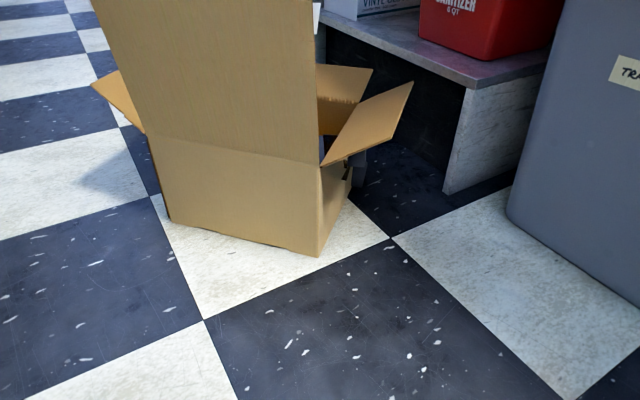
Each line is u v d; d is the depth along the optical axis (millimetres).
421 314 532
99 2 445
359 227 667
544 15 665
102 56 1328
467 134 666
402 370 471
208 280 576
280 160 524
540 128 570
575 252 590
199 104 503
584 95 503
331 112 690
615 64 461
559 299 553
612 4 445
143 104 535
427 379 462
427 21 732
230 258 611
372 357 483
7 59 1302
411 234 654
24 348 491
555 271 593
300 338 503
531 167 605
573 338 505
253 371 469
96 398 444
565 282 576
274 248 628
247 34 414
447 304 545
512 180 776
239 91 469
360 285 570
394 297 554
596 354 488
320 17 916
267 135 502
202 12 413
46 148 863
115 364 475
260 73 442
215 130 525
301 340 501
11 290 561
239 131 513
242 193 581
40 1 1952
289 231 596
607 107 485
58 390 450
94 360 479
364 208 706
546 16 670
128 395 446
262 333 509
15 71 1219
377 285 571
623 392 452
